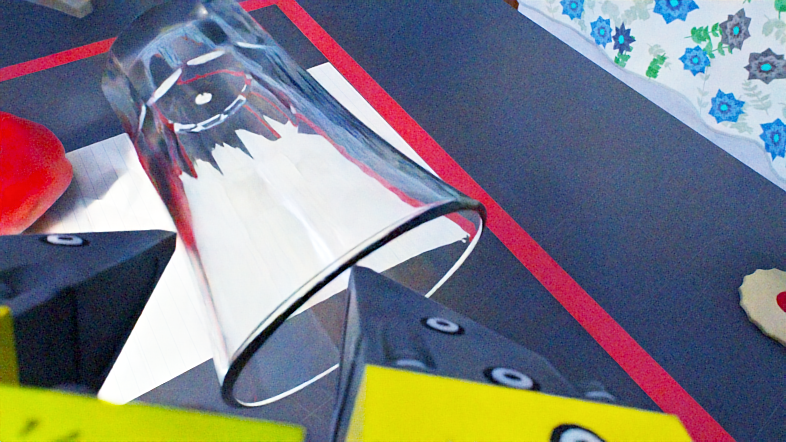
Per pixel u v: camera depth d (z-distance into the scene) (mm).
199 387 290
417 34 509
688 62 437
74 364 86
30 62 469
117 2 535
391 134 420
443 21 524
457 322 100
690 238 360
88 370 90
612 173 398
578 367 301
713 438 278
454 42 502
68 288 78
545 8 527
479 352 85
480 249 352
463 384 68
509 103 447
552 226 365
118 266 94
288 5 537
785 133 391
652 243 357
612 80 469
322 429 277
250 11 529
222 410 283
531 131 425
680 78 448
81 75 460
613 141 420
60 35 497
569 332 315
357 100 445
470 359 81
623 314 323
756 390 295
